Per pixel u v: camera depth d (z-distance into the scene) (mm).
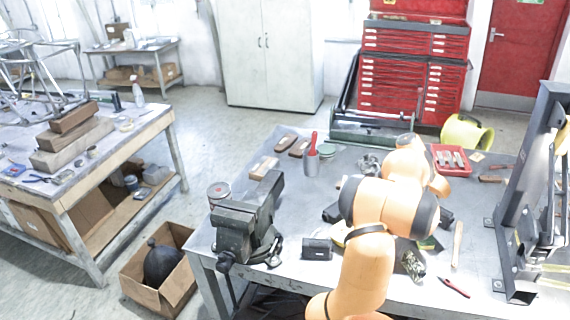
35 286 2110
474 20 3580
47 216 2003
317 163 1693
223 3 3803
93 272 2021
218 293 1551
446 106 3348
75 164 1879
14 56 6599
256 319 1716
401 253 1267
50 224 2010
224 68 4275
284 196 1603
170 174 2898
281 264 1259
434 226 646
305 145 1939
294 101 4205
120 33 5250
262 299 1810
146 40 5028
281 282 1248
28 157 1842
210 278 1458
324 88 4696
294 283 1225
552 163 902
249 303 1769
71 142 1967
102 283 2104
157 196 2662
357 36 4217
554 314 963
